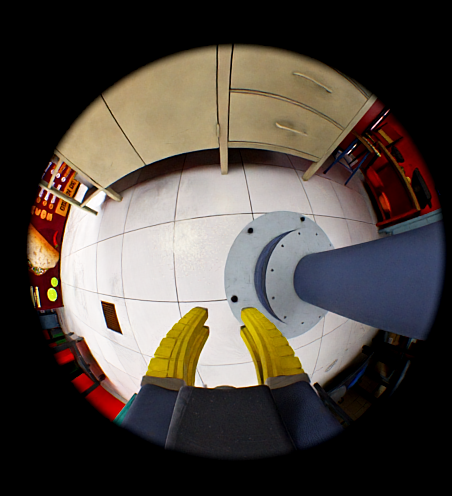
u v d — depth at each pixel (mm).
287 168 507
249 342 100
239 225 432
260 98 109
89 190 220
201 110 140
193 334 79
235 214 438
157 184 435
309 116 134
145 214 409
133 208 409
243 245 371
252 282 357
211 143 279
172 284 381
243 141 288
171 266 390
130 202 412
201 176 455
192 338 75
